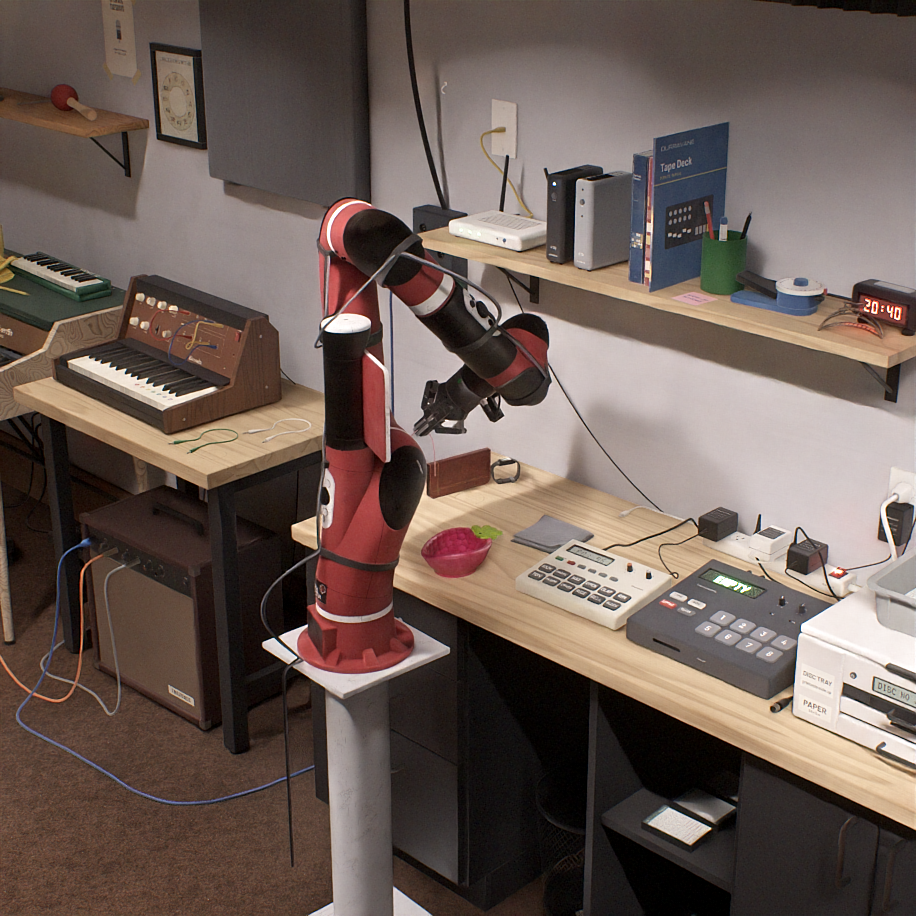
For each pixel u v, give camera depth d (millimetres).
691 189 2917
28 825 3596
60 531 4164
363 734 2890
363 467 2720
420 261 2606
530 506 3350
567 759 3382
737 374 3104
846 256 2861
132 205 4423
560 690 3297
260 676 3852
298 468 3757
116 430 3755
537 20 3220
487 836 3248
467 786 3159
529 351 2899
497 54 3320
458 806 3167
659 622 2779
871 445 2931
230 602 3702
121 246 4517
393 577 2818
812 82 2815
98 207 4547
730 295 2889
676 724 3042
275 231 4004
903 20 2662
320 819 3615
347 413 2676
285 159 3818
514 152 3352
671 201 2883
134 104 4286
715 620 2765
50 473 4118
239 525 4002
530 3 3221
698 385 3180
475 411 3662
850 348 2623
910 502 2899
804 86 2829
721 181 2977
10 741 3915
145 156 4315
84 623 4295
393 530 2738
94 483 4965
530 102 3292
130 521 4025
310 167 3761
